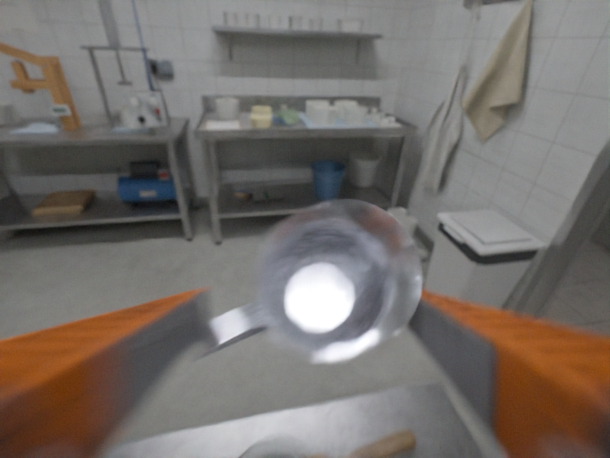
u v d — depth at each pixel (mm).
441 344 101
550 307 1841
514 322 91
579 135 1231
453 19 1886
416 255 122
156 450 383
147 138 1844
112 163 2451
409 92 2433
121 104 2253
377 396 453
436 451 394
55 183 2439
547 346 74
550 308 1833
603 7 1119
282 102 2462
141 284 1878
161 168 2149
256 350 1506
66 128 1915
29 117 2175
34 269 1960
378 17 2311
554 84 1313
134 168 2133
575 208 1267
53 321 1612
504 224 1492
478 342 79
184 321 114
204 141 1873
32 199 2312
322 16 2231
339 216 138
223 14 1996
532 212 1460
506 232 1426
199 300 130
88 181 2484
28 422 52
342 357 115
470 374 83
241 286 1897
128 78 2179
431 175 2114
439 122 2057
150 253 2152
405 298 122
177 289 1853
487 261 1346
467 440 406
